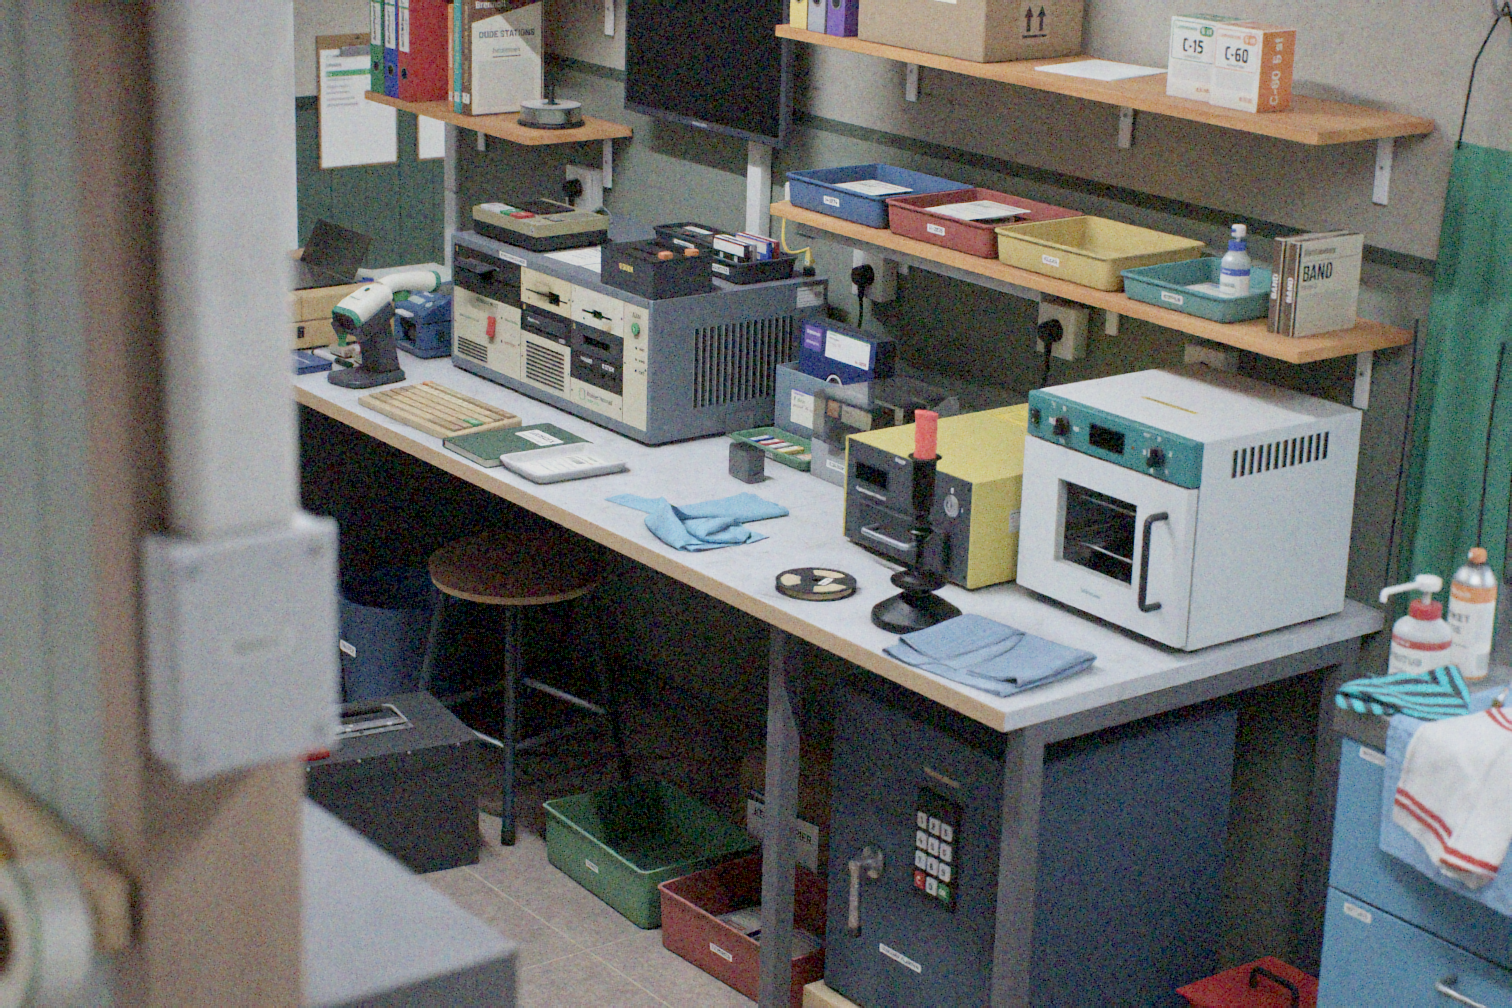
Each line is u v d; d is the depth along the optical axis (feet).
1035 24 13.940
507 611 16.095
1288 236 12.581
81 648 5.225
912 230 14.431
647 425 15.475
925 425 12.510
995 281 13.957
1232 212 13.609
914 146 15.464
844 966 13.610
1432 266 12.666
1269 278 13.345
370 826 15.574
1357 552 13.301
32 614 5.397
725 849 15.822
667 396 15.482
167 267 4.805
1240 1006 12.674
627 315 15.470
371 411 16.075
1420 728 10.350
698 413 15.648
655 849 16.223
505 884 15.727
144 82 4.736
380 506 17.971
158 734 5.014
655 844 16.291
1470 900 10.306
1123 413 12.606
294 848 5.326
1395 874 10.586
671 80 16.725
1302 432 12.565
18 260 5.173
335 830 6.302
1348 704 10.571
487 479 14.933
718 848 15.884
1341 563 12.980
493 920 15.275
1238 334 12.610
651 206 17.626
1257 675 12.743
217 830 5.209
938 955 12.989
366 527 17.946
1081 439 12.711
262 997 5.369
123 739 5.115
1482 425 12.409
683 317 15.409
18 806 5.451
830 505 14.570
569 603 19.180
